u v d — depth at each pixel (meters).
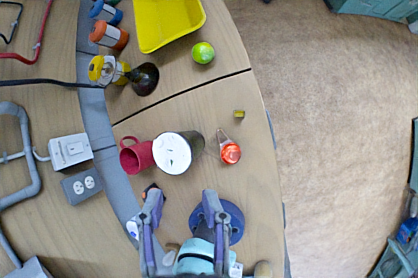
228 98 0.354
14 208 0.122
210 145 0.394
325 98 0.947
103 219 0.363
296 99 1.031
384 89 0.678
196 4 0.267
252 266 0.449
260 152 0.360
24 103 0.180
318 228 1.169
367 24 0.547
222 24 0.311
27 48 0.152
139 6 0.311
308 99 0.998
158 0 0.331
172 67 0.376
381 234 0.859
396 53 0.462
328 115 0.968
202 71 0.357
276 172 0.358
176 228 0.500
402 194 0.697
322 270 1.232
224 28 0.313
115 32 0.334
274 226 0.390
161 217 0.509
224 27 0.312
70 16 0.271
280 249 0.400
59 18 0.228
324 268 1.218
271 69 1.036
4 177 0.114
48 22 0.191
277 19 0.899
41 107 0.234
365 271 0.969
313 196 1.136
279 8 0.858
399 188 0.723
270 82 1.064
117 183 0.527
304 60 0.931
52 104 0.268
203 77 0.360
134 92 0.428
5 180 0.116
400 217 0.703
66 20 0.261
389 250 0.677
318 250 1.208
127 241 0.414
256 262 0.439
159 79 0.395
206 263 0.238
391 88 0.630
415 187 0.469
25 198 0.159
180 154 0.278
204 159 0.407
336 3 0.538
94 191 0.330
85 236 0.284
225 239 0.079
